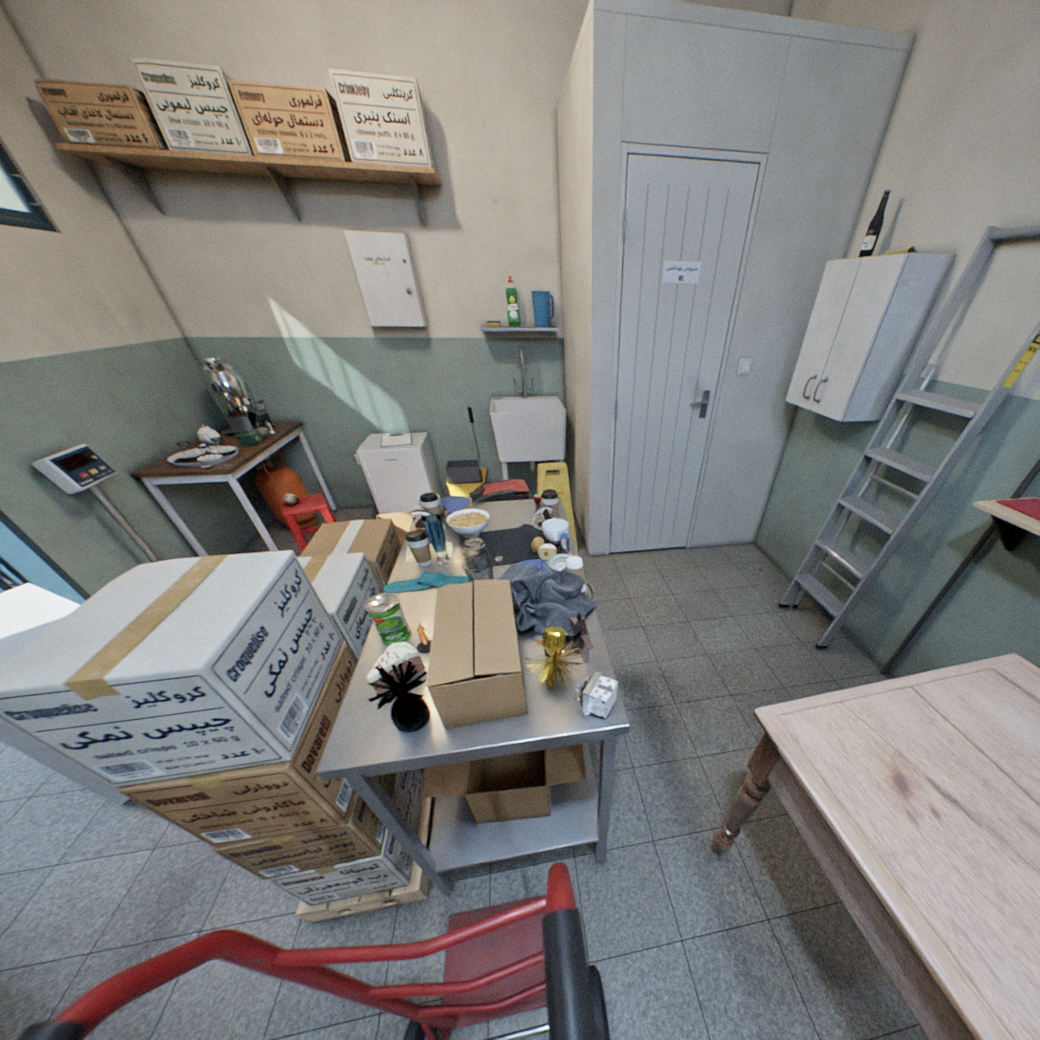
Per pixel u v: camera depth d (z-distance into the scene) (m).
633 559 2.939
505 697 0.753
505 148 2.361
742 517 2.994
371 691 0.842
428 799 1.425
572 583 1.059
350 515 3.440
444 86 2.178
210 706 0.612
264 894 1.279
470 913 1.243
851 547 2.223
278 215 2.368
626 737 1.754
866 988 1.126
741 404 2.445
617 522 2.824
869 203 1.891
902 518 1.904
